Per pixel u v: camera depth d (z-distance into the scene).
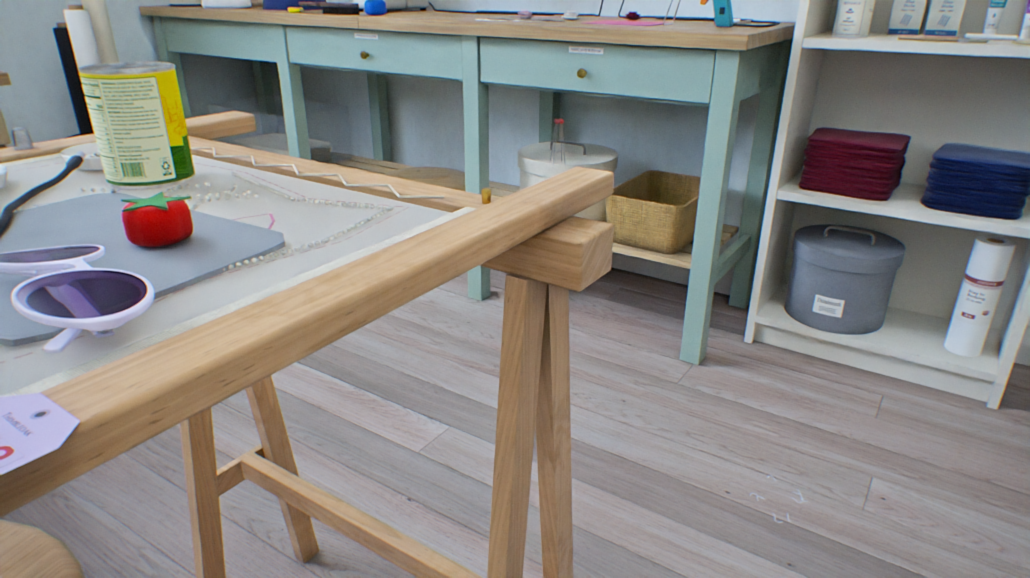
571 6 2.302
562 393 0.711
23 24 2.442
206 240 0.495
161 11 2.643
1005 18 1.672
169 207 0.472
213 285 0.433
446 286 2.383
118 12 2.688
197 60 2.994
